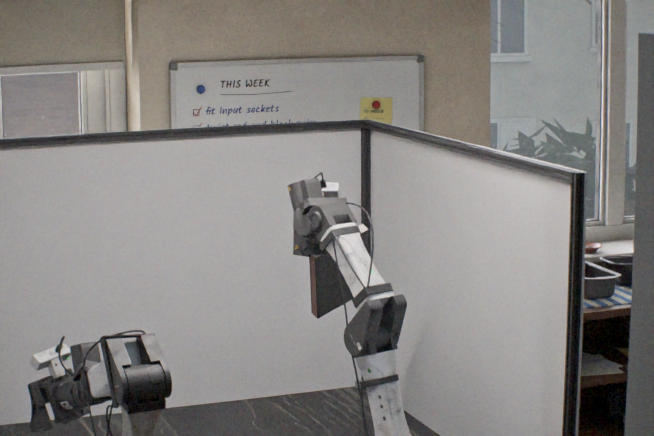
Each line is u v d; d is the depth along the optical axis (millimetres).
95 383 2411
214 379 3393
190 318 3344
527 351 2703
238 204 3340
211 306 3359
